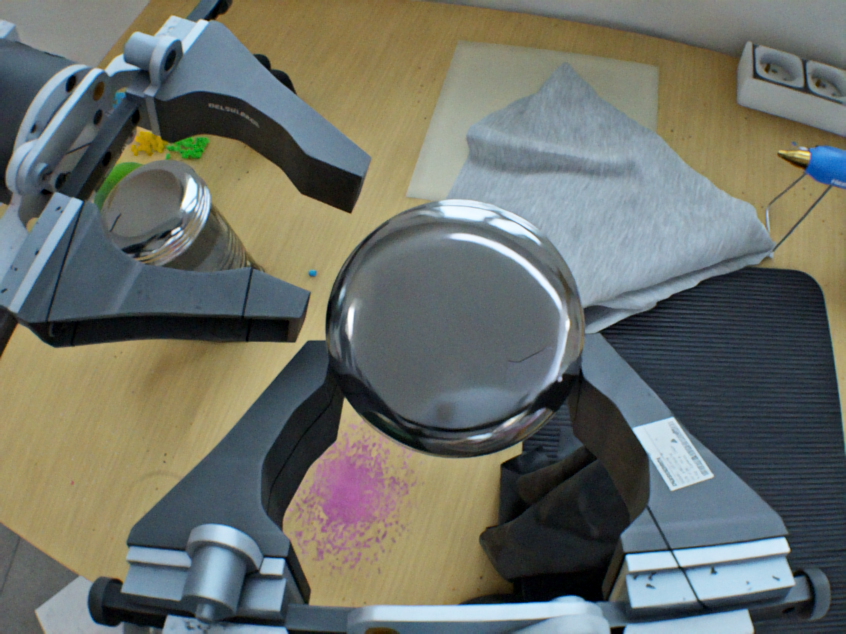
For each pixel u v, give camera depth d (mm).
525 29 563
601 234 427
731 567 118
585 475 287
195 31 196
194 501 139
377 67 561
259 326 189
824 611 112
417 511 385
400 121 527
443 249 159
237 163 530
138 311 158
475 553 369
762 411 379
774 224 441
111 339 175
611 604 121
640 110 503
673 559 120
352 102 544
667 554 121
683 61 525
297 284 468
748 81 466
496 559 329
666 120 496
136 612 123
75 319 153
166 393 442
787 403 378
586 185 457
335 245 479
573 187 455
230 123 203
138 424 433
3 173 159
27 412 449
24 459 431
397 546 377
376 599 363
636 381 166
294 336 187
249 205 507
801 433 368
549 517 300
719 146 478
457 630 105
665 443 146
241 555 119
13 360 473
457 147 506
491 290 159
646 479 142
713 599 114
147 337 179
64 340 171
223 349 451
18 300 150
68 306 153
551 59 540
